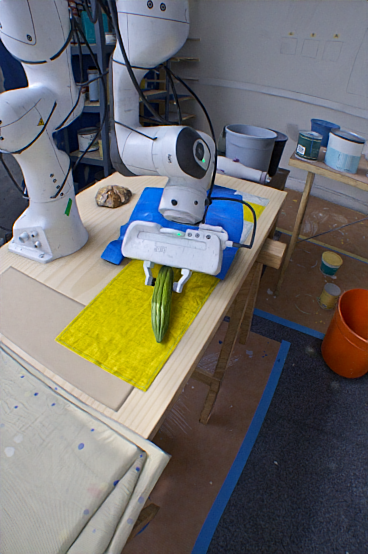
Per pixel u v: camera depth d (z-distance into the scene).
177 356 0.505
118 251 0.669
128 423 0.410
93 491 0.322
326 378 1.308
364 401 1.204
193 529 0.827
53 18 0.379
